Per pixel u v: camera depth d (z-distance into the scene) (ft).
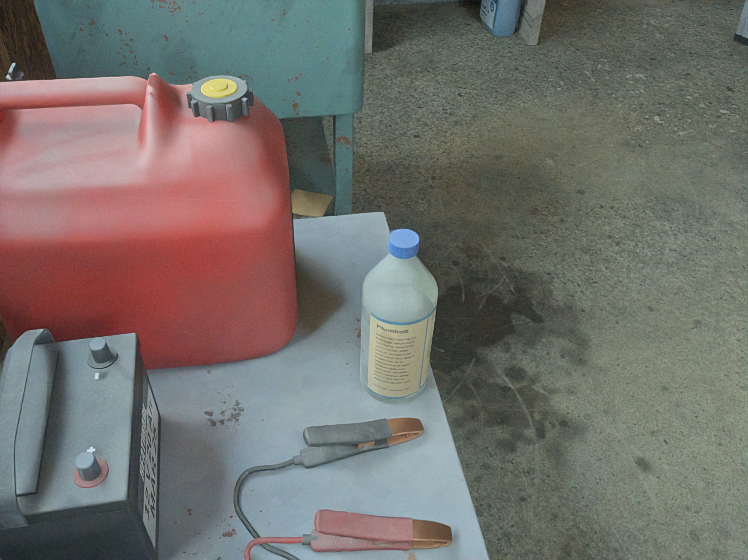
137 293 2.614
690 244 6.642
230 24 3.738
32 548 2.083
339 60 3.995
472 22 10.122
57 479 2.024
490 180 7.292
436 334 5.711
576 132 8.032
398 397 2.822
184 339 2.816
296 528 2.473
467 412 5.162
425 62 9.167
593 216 6.907
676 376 5.469
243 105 2.526
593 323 5.855
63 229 2.380
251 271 2.624
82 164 2.413
